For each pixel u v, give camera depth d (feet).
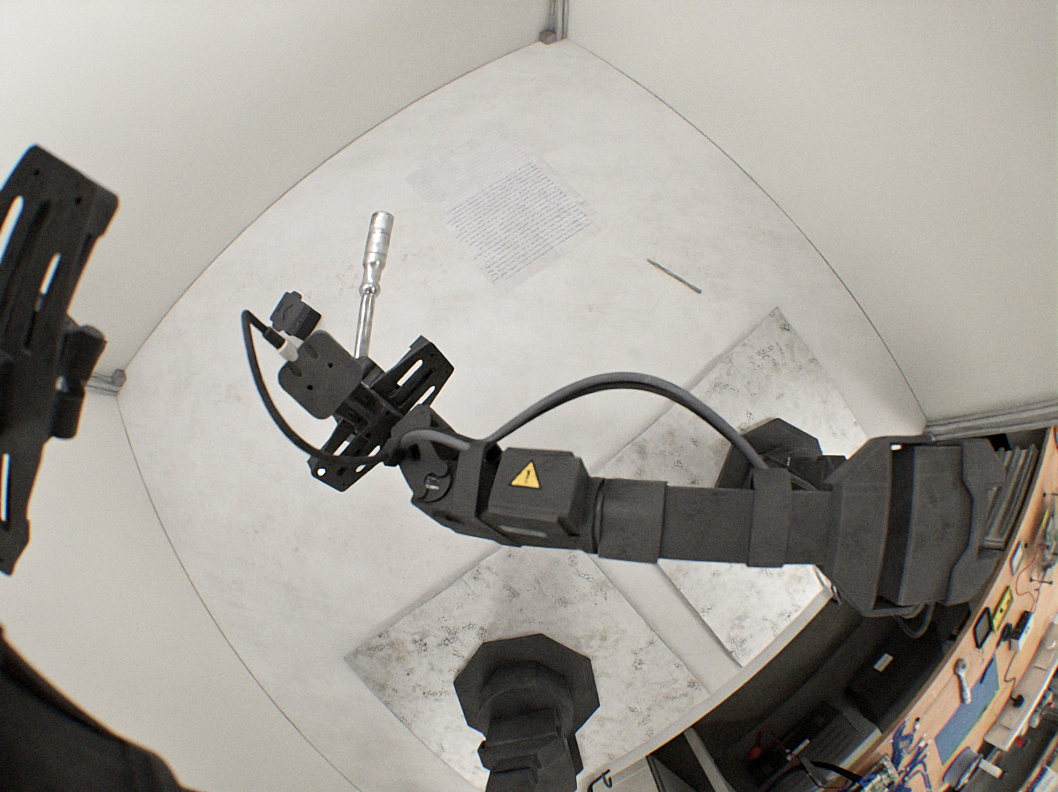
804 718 3.296
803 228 2.013
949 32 0.457
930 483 0.492
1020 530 1.858
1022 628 1.544
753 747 3.284
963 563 0.424
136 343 2.038
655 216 2.072
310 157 2.098
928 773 1.493
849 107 1.180
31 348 0.221
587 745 1.651
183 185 1.549
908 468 0.535
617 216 2.077
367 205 2.141
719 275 2.015
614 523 0.726
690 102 2.024
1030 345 0.886
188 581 1.843
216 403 2.009
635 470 1.853
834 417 1.848
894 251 1.497
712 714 4.176
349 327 2.037
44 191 0.167
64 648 0.741
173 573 1.765
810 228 1.962
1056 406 0.770
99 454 1.658
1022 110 0.382
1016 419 1.056
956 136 0.774
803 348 1.905
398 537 1.882
